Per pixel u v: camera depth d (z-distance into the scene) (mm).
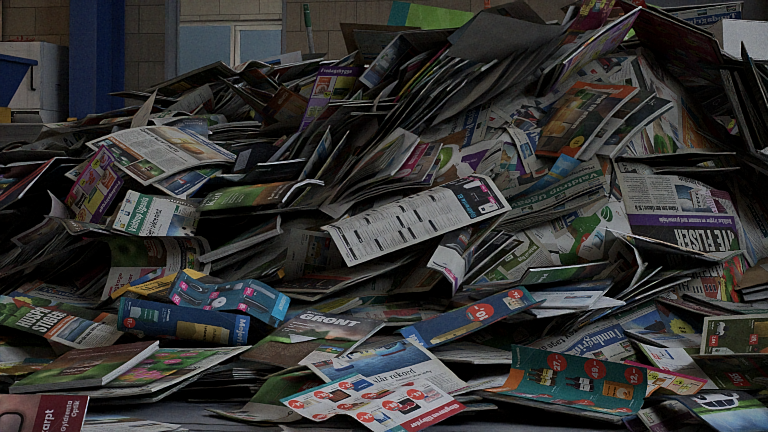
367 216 4237
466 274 4131
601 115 4453
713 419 3338
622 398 3552
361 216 4278
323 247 4238
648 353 3920
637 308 4171
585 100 4537
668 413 3466
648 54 4933
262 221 4686
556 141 4463
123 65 12927
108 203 4917
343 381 3424
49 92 12618
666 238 4337
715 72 4956
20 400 3144
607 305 3847
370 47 6990
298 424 3440
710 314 4129
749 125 5088
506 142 4527
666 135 4729
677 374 3768
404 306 4102
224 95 6901
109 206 5339
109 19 12904
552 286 4032
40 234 5042
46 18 13095
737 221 4442
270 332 4031
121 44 12931
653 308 4188
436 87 4919
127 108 6770
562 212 4286
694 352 3972
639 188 4407
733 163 4920
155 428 3265
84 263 4829
